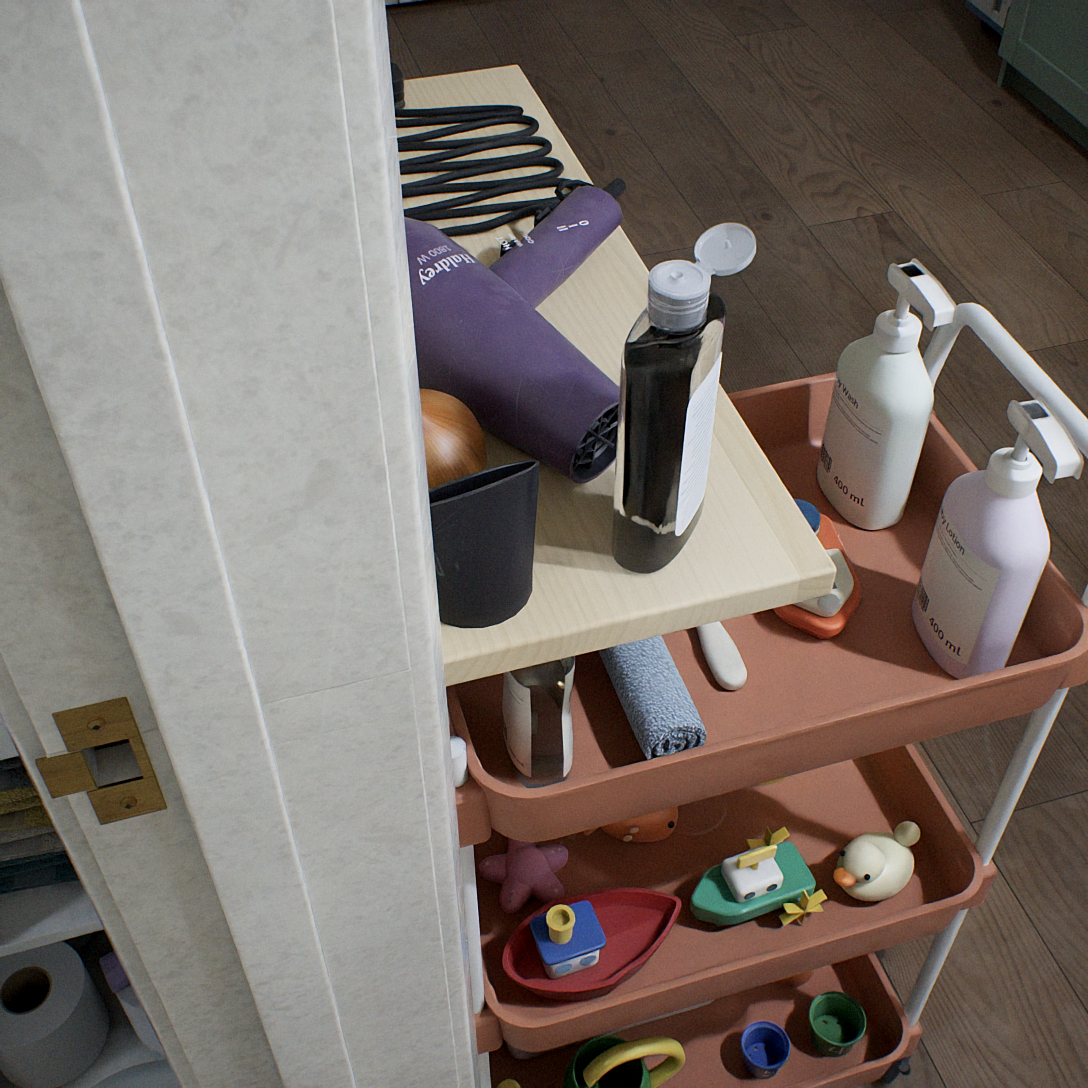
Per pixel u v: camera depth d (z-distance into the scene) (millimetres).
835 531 958
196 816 448
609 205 852
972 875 1057
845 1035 1329
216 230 313
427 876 542
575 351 718
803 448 1051
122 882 482
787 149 2770
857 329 2327
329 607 414
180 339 331
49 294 298
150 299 307
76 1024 1243
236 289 325
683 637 913
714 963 1063
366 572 408
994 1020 1443
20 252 289
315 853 506
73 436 327
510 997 1043
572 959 1014
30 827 1054
